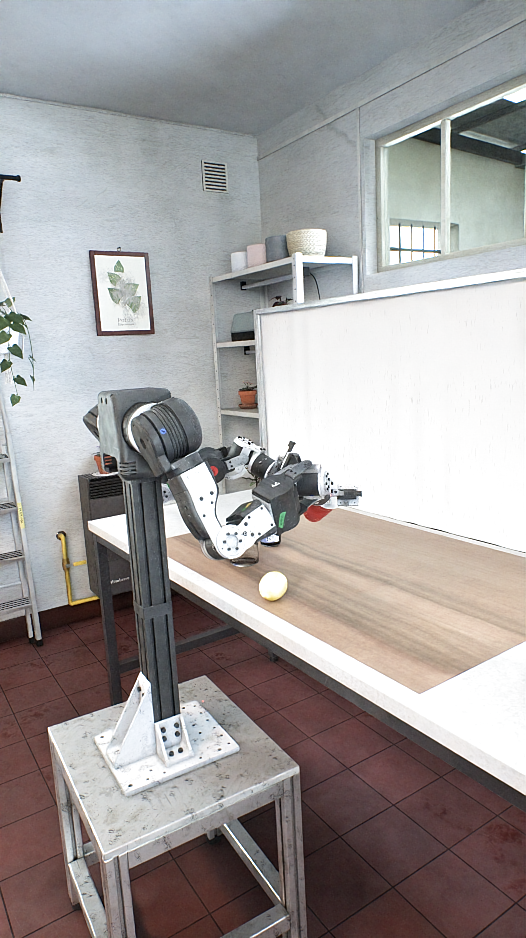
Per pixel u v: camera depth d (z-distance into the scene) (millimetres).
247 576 1544
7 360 2593
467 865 1574
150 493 1228
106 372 3107
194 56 2460
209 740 1346
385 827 1712
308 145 3052
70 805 1464
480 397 1661
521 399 1561
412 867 1577
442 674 1041
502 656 1092
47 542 3053
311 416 2263
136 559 1252
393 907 1467
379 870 1573
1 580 2957
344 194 2890
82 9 2089
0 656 2837
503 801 1785
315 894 1513
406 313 1829
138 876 1593
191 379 3366
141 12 2126
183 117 3084
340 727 2173
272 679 2514
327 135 2929
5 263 2794
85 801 1194
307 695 2385
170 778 1244
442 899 1482
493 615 1253
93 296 3014
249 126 3254
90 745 1367
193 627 3033
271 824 1745
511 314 1551
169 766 1267
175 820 1133
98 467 3050
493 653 1101
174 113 3027
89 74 2567
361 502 2111
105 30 2230
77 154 2903
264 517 1108
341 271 2982
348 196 2869
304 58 2526
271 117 3145
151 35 2282
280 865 1314
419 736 960
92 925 1307
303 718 2238
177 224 3212
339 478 2186
